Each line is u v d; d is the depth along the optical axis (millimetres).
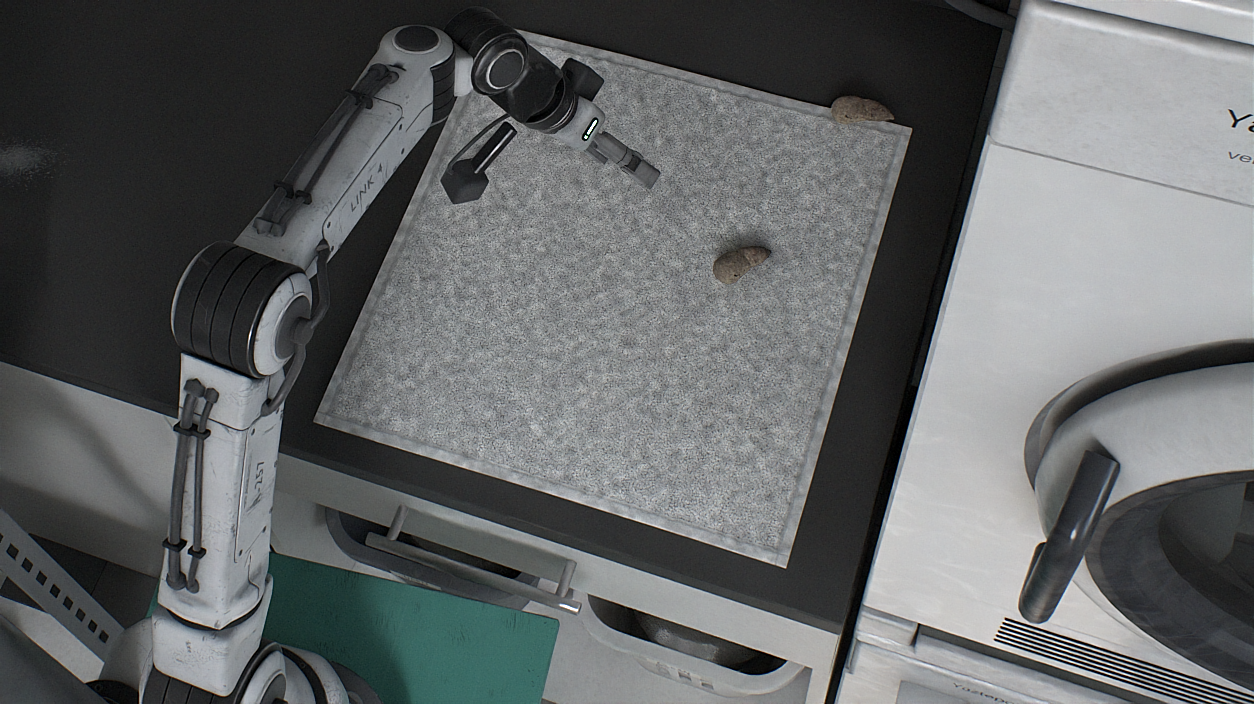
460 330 1510
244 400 984
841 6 1654
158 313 1556
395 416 1474
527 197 1574
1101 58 667
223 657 1054
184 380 996
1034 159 747
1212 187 711
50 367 1539
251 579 1065
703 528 1395
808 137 1577
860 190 1542
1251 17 622
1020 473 1026
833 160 1561
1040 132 722
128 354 1537
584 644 2155
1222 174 701
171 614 1061
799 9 1658
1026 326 874
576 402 1463
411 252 1557
